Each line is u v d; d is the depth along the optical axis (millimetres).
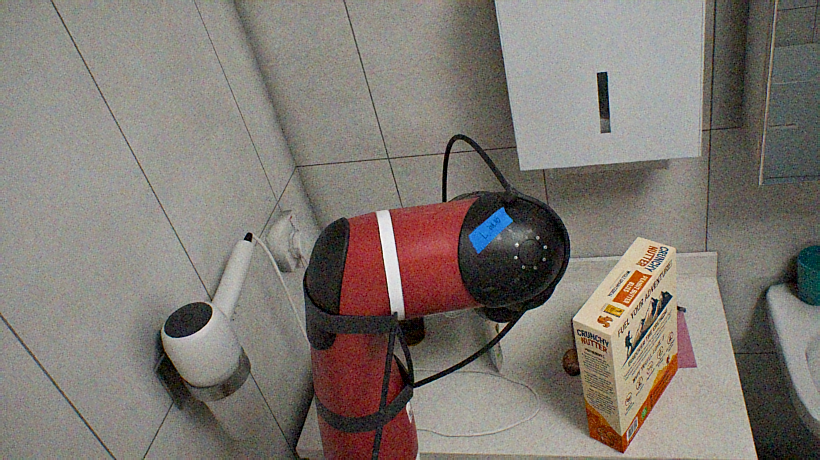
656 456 1177
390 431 731
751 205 1355
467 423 1308
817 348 1361
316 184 1501
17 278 768
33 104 806
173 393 1014
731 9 1134
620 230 1444
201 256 1116
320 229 1580
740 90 1215
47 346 803
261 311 1294
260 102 1342
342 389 678
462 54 1260
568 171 1295
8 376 749
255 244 1288
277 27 1287
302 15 1264
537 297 682
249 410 1042
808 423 1230
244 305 1236
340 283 619
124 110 959
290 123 1414
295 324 1427
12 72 780
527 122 1164
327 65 1319
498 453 1245
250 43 1317
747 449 1153
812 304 1388
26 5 805
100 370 882
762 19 1041
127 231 949
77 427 839
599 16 1034
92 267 880
